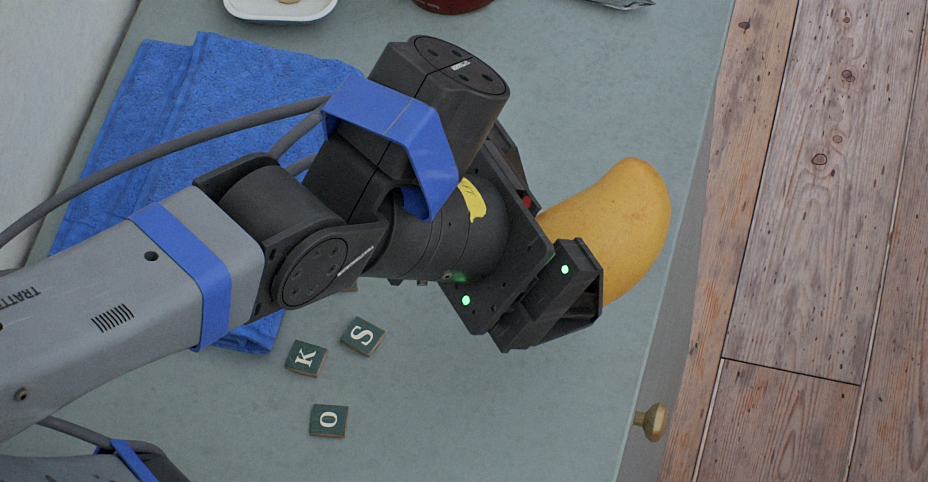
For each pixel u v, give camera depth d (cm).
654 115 131.1
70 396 83.1
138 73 134.4
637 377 120.7
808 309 212.3
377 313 124.2
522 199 105.5
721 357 210.0
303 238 90.3
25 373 79.5
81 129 135.6
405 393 121.0
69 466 95.6
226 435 120.1
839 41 231.4
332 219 91.2
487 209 102.9
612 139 130.2
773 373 208.4
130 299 84.4
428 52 96.1
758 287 214.1
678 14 135.5
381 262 98.2
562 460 118.0
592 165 129.2
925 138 223.3
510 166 106.5
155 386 122.2
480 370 121.6
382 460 118.7
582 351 121.9
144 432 120.5
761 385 207.7
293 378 122.0
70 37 130.1
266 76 132.6
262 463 119.0
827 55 230.4
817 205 219.3
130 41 137.0
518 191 105.2
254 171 91.9
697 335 211.4
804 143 223.9
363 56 135.1
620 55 133.9
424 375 121.6
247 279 88.3
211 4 138.4
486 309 104.6
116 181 129.7
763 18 233.8
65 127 132.6
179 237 87.6
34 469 92.0
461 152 96.3
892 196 219.4
